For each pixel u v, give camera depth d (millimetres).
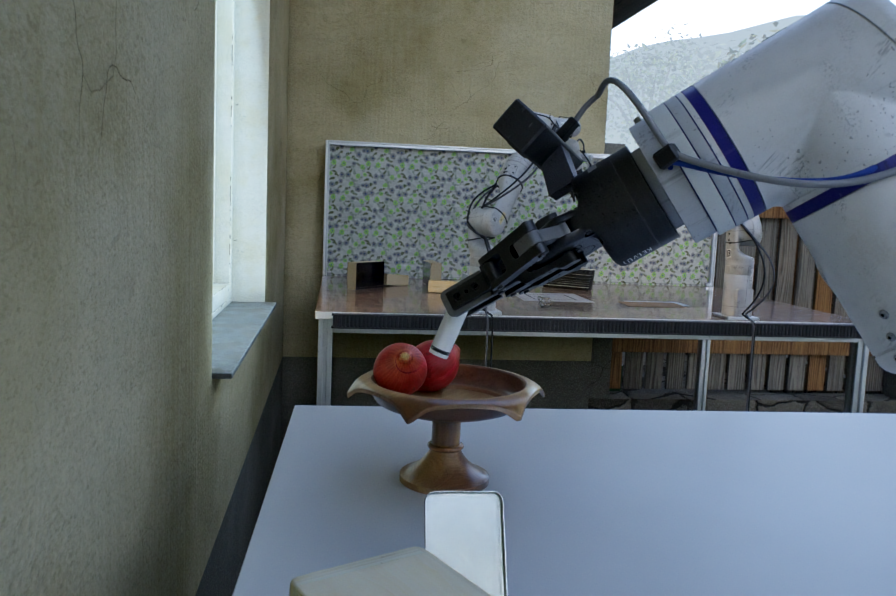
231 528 1906
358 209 3515
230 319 2216
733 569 800
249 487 2297
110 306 835
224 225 2526
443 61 3540
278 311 3255
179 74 1155
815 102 464
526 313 2521
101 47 780
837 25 465
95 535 804
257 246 2596
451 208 3569
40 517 650
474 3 3529
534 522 899
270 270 2813
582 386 3799
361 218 3521
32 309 621
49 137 647
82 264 740
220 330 2027
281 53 3043
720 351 4037
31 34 604
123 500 908
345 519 886
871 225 459
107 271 821
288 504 923
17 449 599
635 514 936
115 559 881
